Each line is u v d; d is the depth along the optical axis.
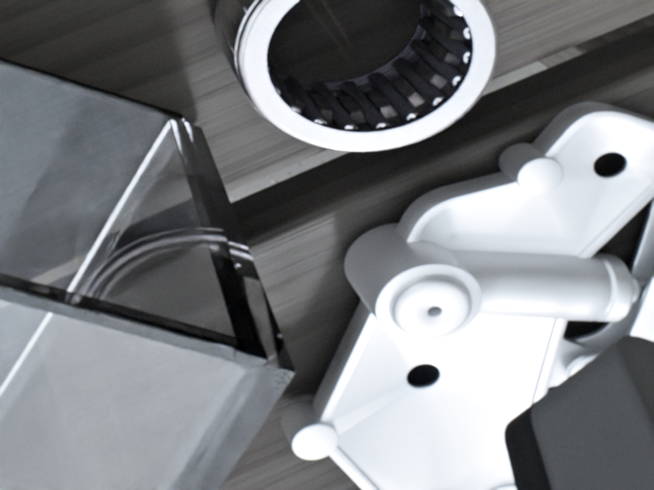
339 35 0.195
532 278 0.199
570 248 0.205
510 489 0.217
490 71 0.173
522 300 0.199
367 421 0.207
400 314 0.189
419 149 0.210
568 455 0.051
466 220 0.199
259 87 0.169
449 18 0.179
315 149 0.201
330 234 0.206
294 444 0.203
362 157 0.216
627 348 0.054
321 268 0.207
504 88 0.220
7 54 0.188
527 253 0.204
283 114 0.171
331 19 0.194
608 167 0.209
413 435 0.210
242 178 0.201
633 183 0.204
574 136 0.199
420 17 0.195
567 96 0.208
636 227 0.214
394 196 0.205
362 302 0.204
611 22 0.201
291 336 0.210
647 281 0.209
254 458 0.216
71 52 0.190
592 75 0.211
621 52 0.215
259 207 0.214
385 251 0.196
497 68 0.201
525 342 0.209
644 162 0.203
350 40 0.196
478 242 0.201
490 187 0.198
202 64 0.193
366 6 0.194
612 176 0.203
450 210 0.198
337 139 0.173
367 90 0.194
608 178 0.202
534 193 0.200
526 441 0.054
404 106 0.179
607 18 0.201
